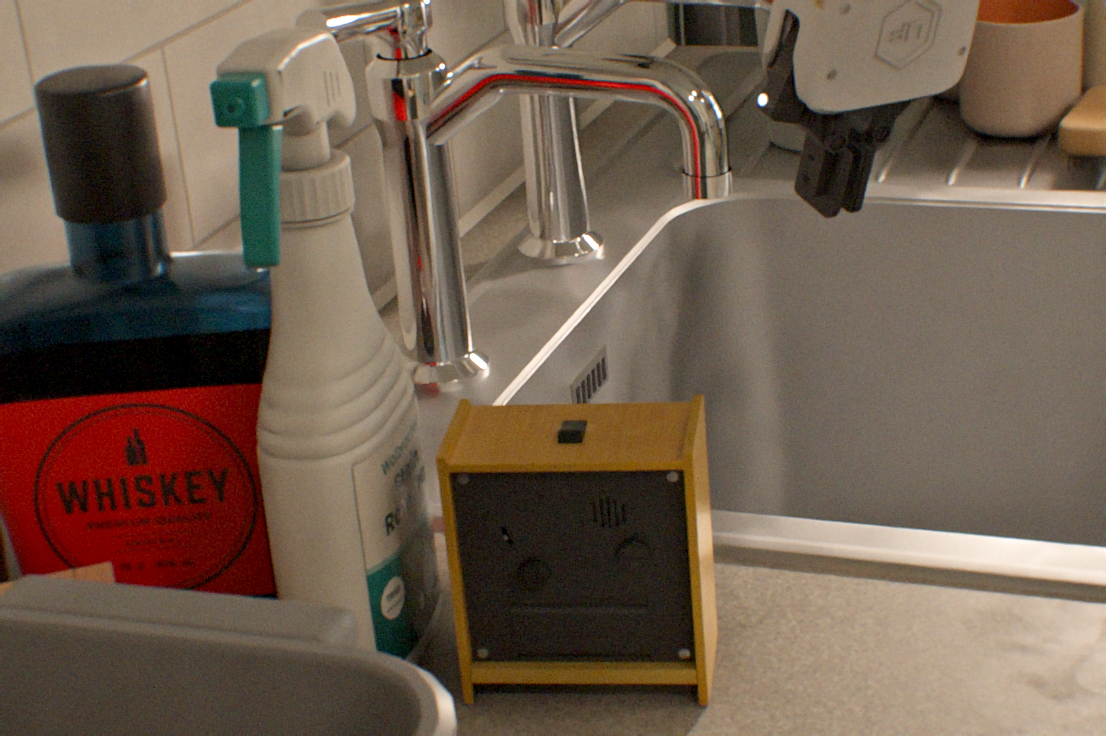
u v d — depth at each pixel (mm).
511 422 747
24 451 776
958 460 1284
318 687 536
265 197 676
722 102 1454
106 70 753
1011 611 790
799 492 1331
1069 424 1249
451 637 805
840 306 1274
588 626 745
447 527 729
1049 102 1317
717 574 835
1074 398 1242
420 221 994
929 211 1231
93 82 739
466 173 1258
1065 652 761
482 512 730
